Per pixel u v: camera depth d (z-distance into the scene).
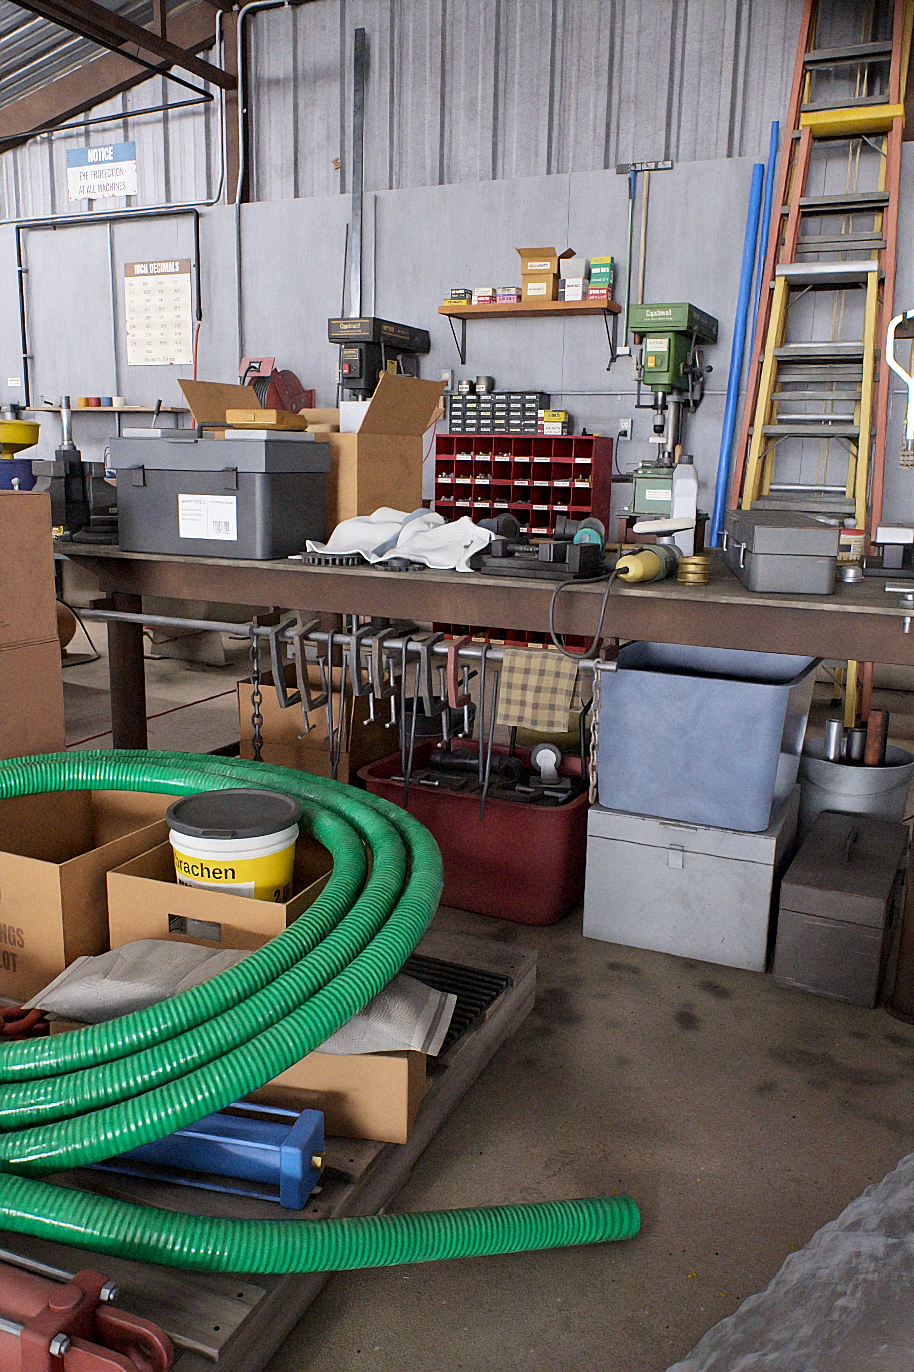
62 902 1.751
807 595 2.061
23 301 6.865
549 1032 2.004
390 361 5.517
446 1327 1.318
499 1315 1.338
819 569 2.054
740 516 2.382
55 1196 1.182
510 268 5.538
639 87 5.209
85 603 7.166
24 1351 1.028
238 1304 1.190
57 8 5.830
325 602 2.485
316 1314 1.333
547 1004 2.107
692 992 2.167
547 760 2.609
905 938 2.068
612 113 5.312
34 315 6.908
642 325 4.684
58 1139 1.234
